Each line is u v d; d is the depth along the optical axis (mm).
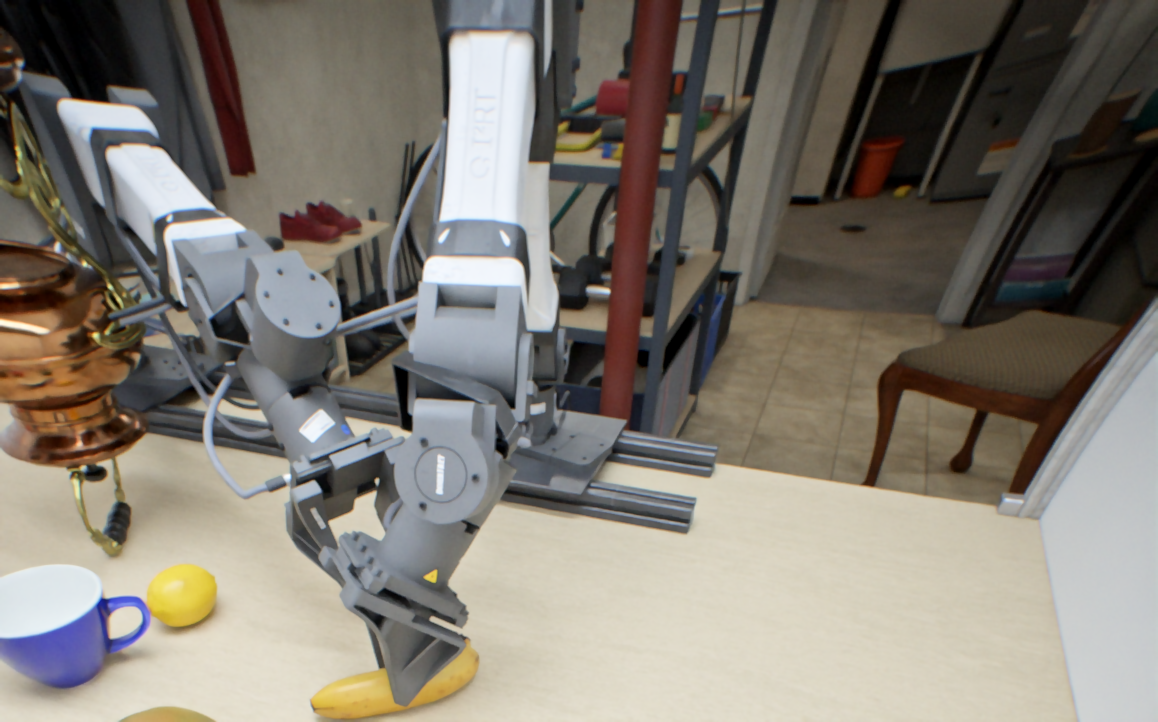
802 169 5363
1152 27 3272
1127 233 3384
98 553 818
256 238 625
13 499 897
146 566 800
